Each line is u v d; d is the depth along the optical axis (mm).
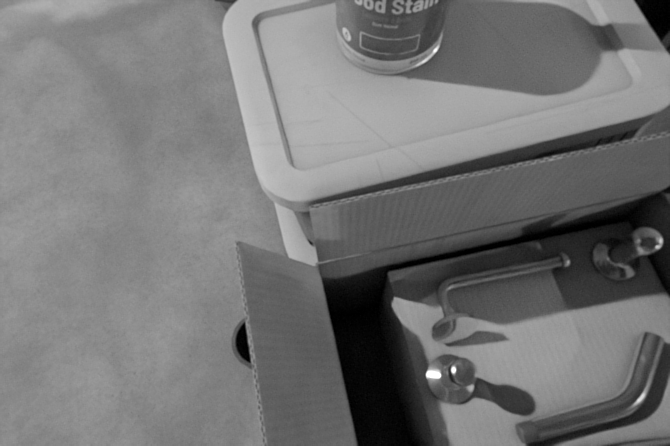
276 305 440
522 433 503
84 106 992
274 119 461
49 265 868
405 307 575
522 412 528
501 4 510
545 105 462
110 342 814
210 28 1056
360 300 743
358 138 457
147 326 821
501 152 440
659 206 568
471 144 443
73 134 968
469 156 439
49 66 1032
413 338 561
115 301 839
